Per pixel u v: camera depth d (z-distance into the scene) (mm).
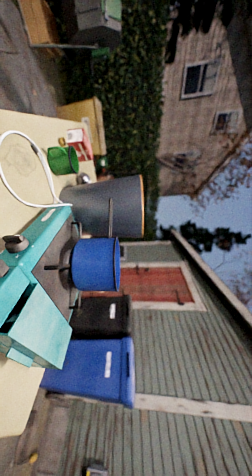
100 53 1617
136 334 2035
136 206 450
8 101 1168
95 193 484
